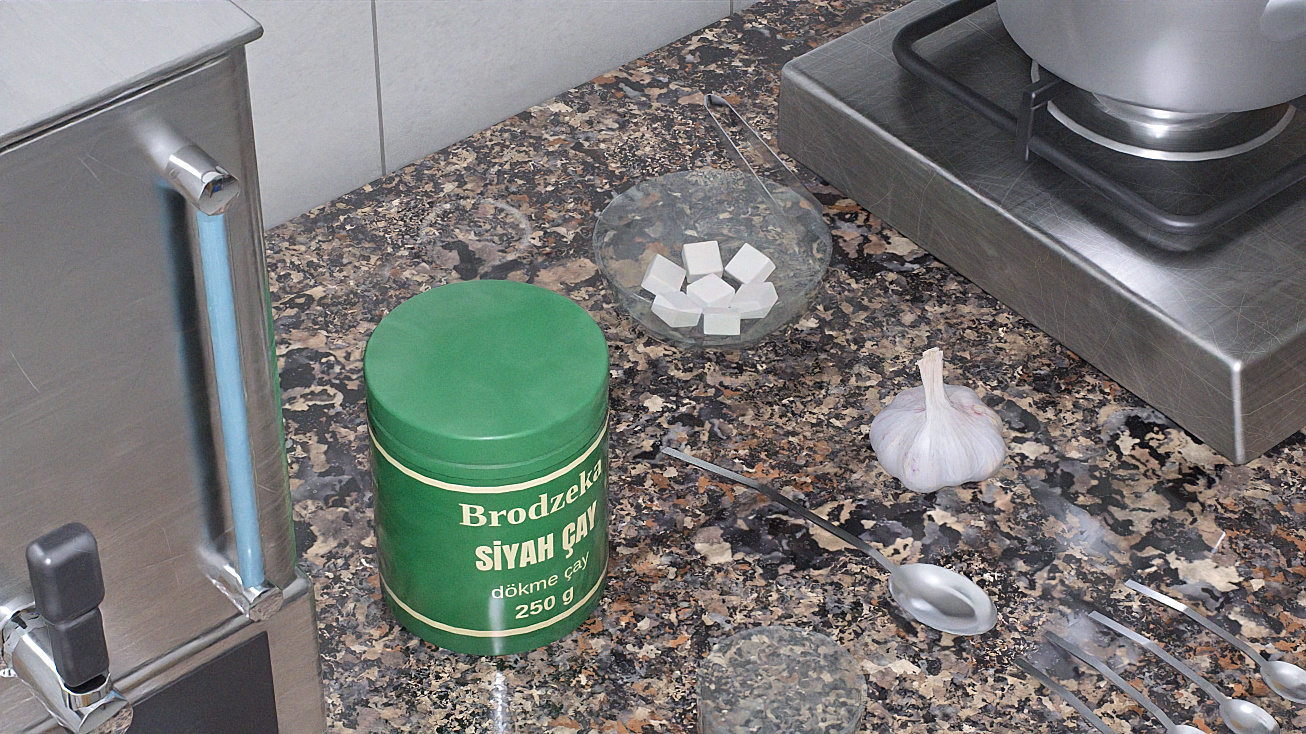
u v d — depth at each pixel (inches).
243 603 38.58
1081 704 46.29
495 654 47.26
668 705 46.53
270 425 38.06
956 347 53.78
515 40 58.45
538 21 58.61
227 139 34.62
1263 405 49.76
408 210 56.88
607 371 45.26
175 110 33.77
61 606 34.04
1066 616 48.26
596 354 45.51
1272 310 50.15
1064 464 51.25
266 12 53.31
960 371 53.24
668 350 53.59
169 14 34.14
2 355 33.99
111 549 37.16
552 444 44.47
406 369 45.15
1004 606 48.42
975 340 53.95
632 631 47.83
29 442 35.09
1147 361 50.80
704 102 59.29
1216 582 48.95
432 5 56.24
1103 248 51.47
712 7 62.22
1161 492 50.71
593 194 57.39
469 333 45.87
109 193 33.76
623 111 59.67
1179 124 54.43
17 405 34.61
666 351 53.57
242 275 36.08
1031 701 46.71
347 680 46.86
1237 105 51.71
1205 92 51.45
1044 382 53.02
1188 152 53.64
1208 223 51.17
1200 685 46.65
